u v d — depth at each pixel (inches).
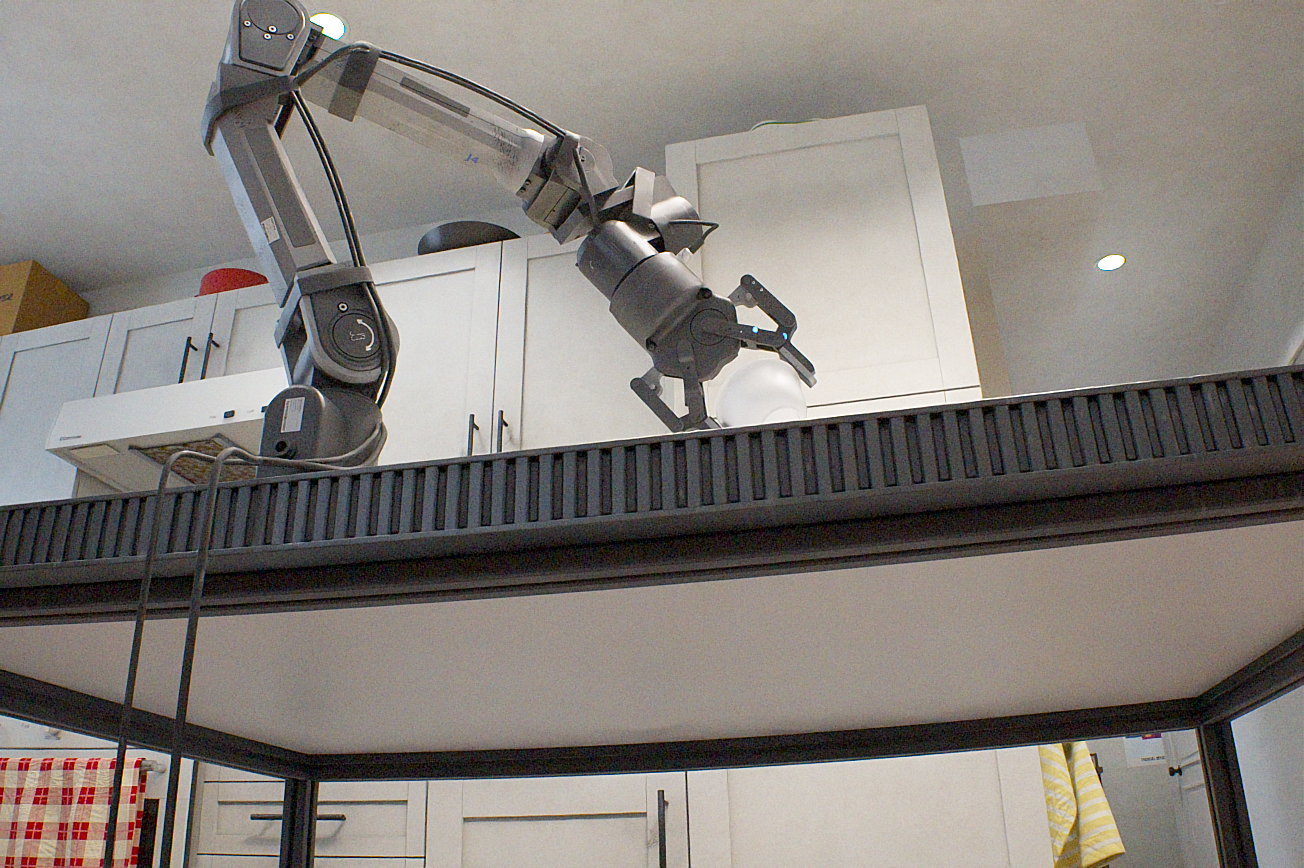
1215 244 135.40
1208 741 50.12
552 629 31.79
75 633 31.89
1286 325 131.50
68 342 115.56
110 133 108.17
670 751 55.45
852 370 79.96
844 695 44.31
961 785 65.88
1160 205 127.26
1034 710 51.49
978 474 18.83
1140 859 284.61
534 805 71.09
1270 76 105.57
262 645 33.32
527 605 29.16
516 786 71.94
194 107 105.57
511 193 122.29
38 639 32.72
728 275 86.46
